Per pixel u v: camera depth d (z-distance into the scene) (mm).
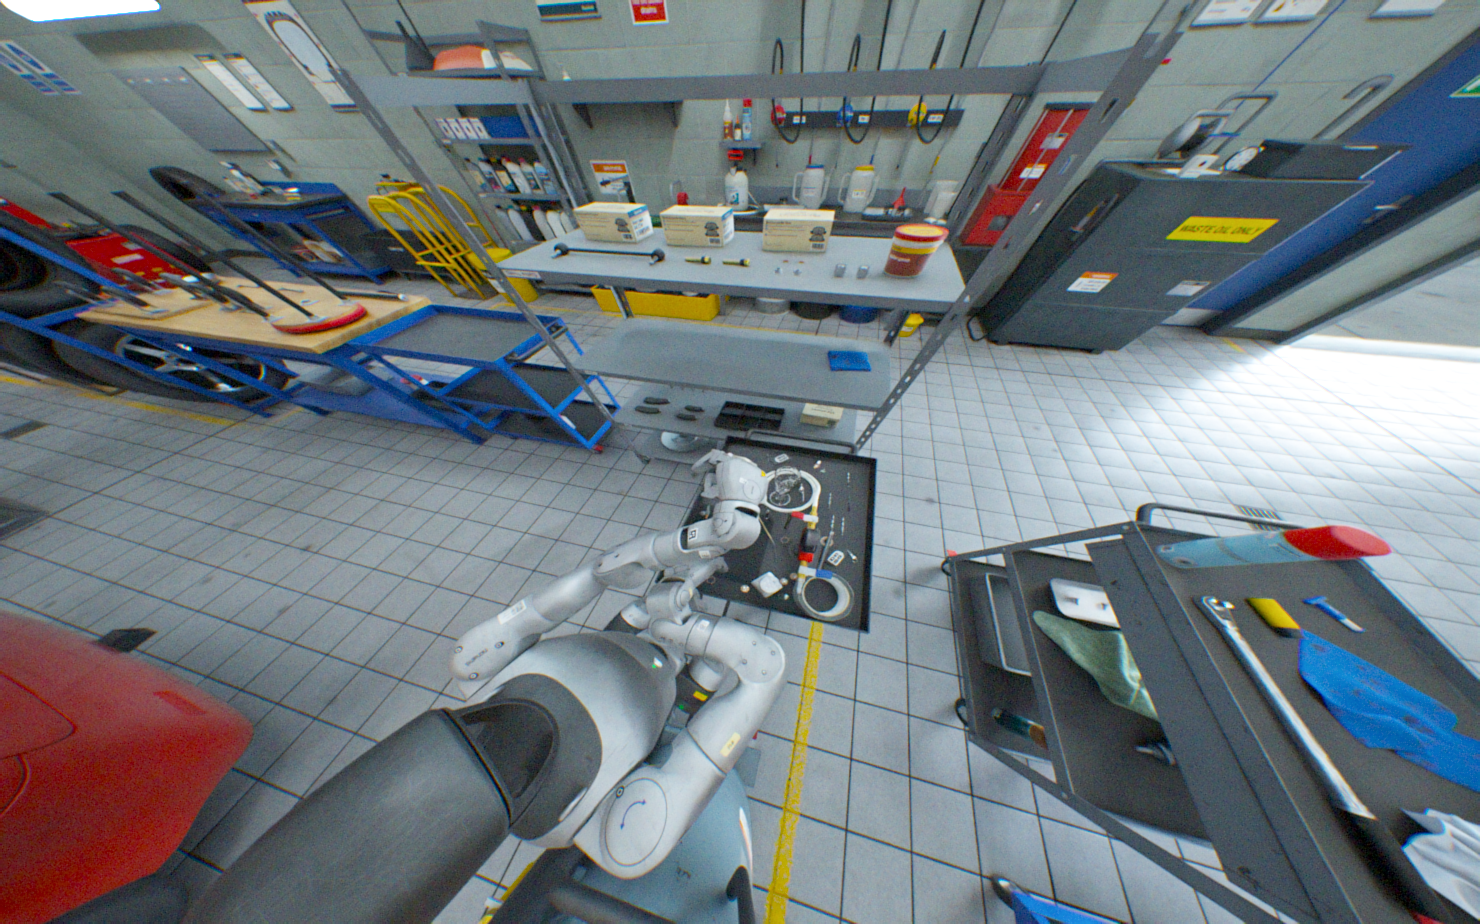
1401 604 568
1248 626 570
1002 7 1524
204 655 1215
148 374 1840
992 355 2545
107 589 1388
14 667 775
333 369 2092
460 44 2059
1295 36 1449
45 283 1470
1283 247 2189
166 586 1393
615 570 372
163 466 1864
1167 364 2430
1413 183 1825
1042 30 1571
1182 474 1730
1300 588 612
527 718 258
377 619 1292
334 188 3190
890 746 1020
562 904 323
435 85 566
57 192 839
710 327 1234
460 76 1950
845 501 782
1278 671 525
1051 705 764
